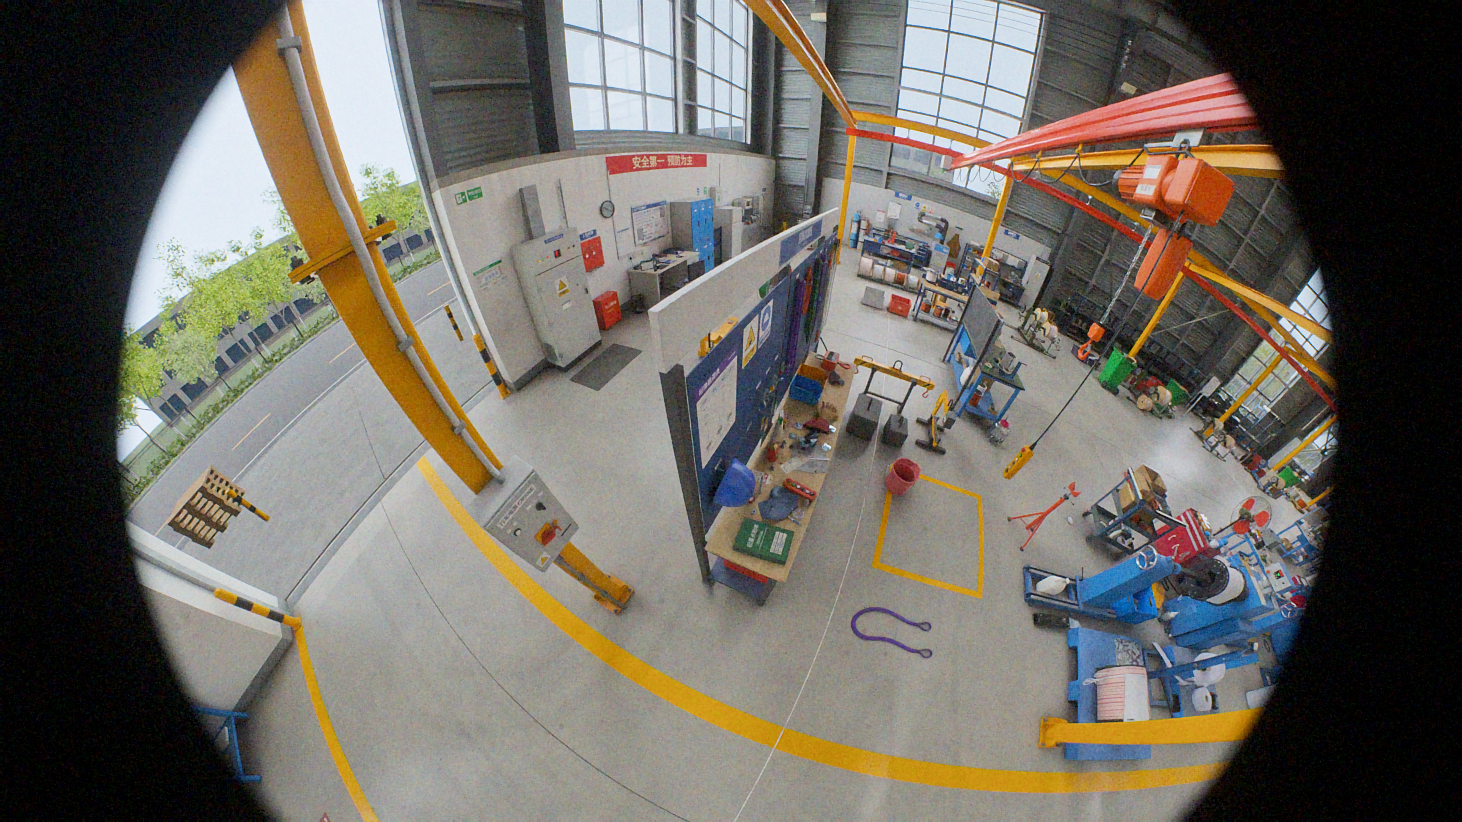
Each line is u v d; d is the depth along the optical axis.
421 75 0.940
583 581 1.564
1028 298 6.947
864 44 4.553
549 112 2.505
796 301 1.719
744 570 1.979
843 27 4.342
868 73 5.228
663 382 0.835
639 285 5.175
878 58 4.725
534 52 1.827
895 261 7.600
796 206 9.622
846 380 2.607
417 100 1.069
